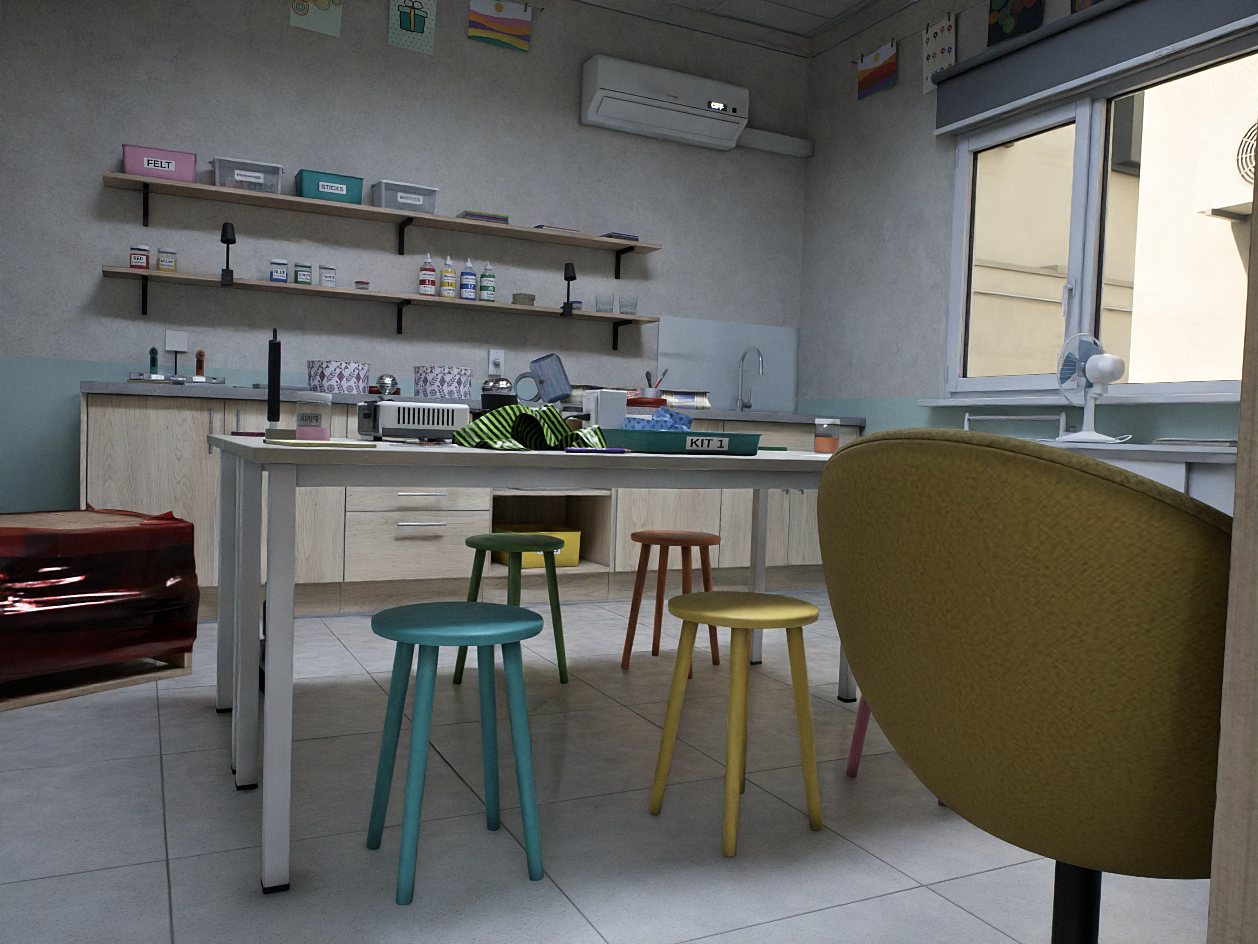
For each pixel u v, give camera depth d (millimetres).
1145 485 812
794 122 5398
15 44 3776
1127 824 896
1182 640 809
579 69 4817
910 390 4689
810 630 3996
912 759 1097
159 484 3574
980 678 936
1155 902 1692
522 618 1717
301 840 1826
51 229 3864
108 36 3914
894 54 4763
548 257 4799
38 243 3847
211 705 2668
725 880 1721
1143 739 848
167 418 3573
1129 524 813
